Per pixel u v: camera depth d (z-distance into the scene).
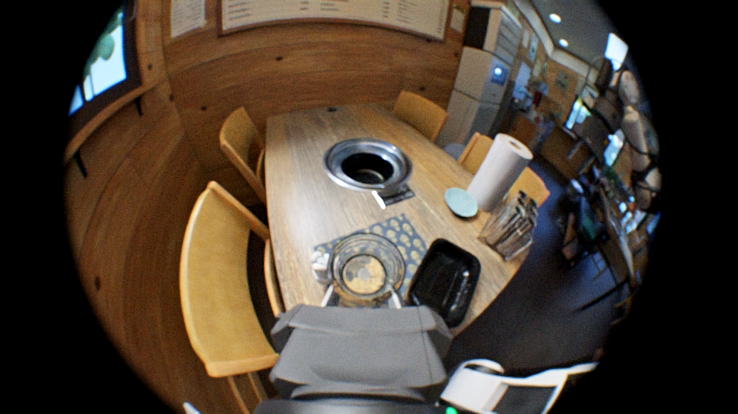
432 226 0.444
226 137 0.529
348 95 1.062
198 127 0.733
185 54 0.434
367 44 0.863
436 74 1.194
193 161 0.774
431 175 0.604
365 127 0.845
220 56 0.562
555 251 0.971
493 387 0.118
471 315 0.264
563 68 1.457
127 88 0.180
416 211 0.480
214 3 0.338
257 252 1.012
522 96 1.331
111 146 0.147
